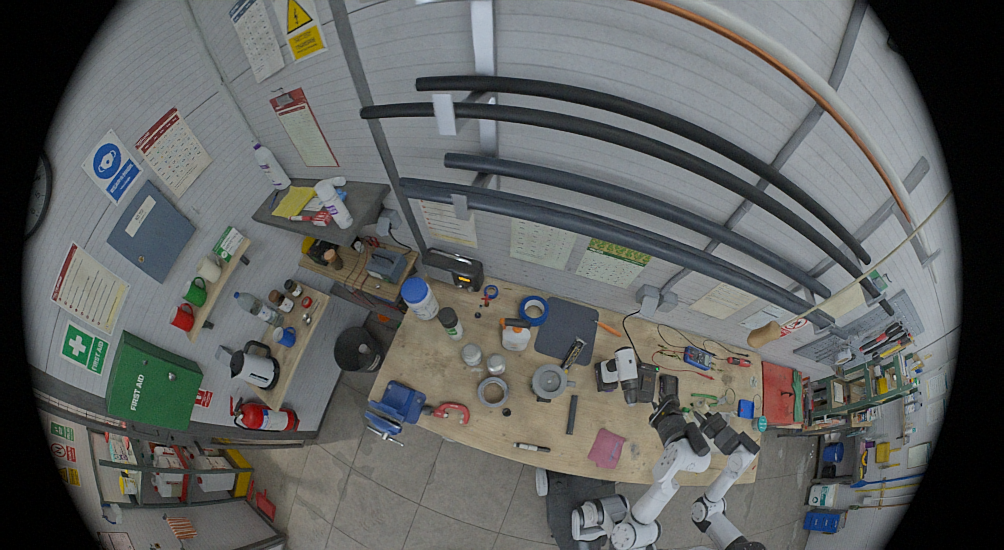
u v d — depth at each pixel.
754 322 0.682
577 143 0.468
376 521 1.202
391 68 0.405
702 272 0.392
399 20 0.299
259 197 0.806
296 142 0.668
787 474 0.923
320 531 1.088
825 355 0.544
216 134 0.482
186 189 0.440
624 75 0.305
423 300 0.886
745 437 0.439
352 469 1.395
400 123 0.545
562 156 0.510
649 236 0.427
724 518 0.372
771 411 0.705
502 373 0.909
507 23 0.285
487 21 0.276
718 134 0.304
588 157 0.488
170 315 0.444
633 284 0.816
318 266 1.124
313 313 1.049
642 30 0.221
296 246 1.118
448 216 0.836
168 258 0.408
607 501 0.827
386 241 1.149
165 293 0.433
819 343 0.521
